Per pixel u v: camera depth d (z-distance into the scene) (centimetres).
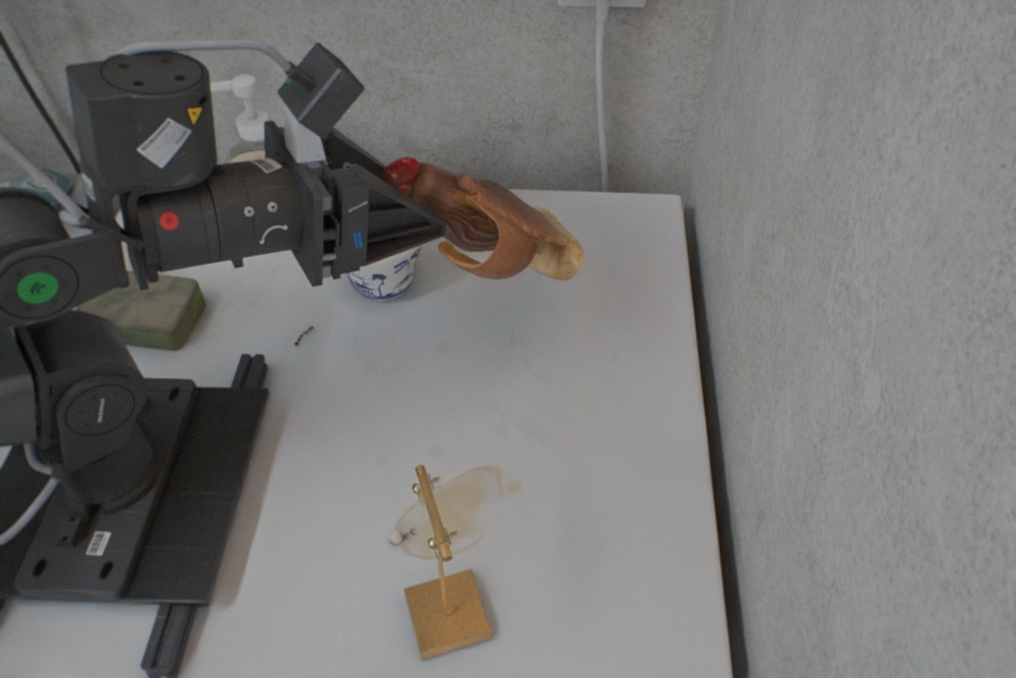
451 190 62.9
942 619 32.3
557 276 69.3
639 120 94.7
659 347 78.8
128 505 63.7
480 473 69.9
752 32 69.7
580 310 82.0
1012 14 29.2
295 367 77.6
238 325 81.1
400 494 68.6
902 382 37.0
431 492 52.0
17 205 49.9
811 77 52.5
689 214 99.0
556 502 68.0
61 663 59.8
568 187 101.9
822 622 46.1
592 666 59.3
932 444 33.8
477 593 61.7
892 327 38.3
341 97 53.6
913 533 35.2
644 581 63.5
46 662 59.9
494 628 61.2
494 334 80.0
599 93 89.3
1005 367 28.6
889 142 39.6
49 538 62.2
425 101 94.7
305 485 69.3
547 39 88.4
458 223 64.3
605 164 96.0
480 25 87.8
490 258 61.4
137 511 63.6
